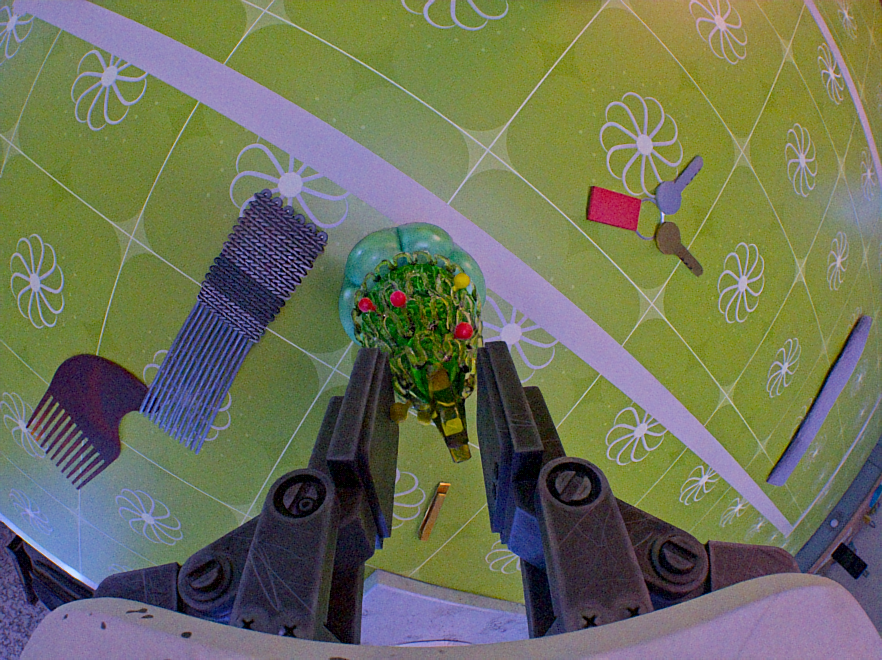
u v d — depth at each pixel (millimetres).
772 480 313
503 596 295
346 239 175
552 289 198
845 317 260
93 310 163
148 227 156
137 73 125
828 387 276
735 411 261
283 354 190
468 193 175
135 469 201
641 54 156
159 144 142
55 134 123
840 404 318
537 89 160
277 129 152
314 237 168
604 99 165
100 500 207
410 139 163
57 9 91
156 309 170
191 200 156
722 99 169
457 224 180
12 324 152
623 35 152
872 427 400
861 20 135
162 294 168
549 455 65
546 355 211
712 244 203
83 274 155
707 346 230
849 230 222
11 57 91
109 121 131
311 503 52
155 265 163
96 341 169
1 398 165
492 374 79
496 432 64
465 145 167
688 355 229
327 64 144
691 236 199
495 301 196
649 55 157
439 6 140
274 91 145
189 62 130
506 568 278
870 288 258
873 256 242
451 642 286
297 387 197
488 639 298
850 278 243
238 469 210
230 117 145
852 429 362
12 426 174
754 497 329
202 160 150
